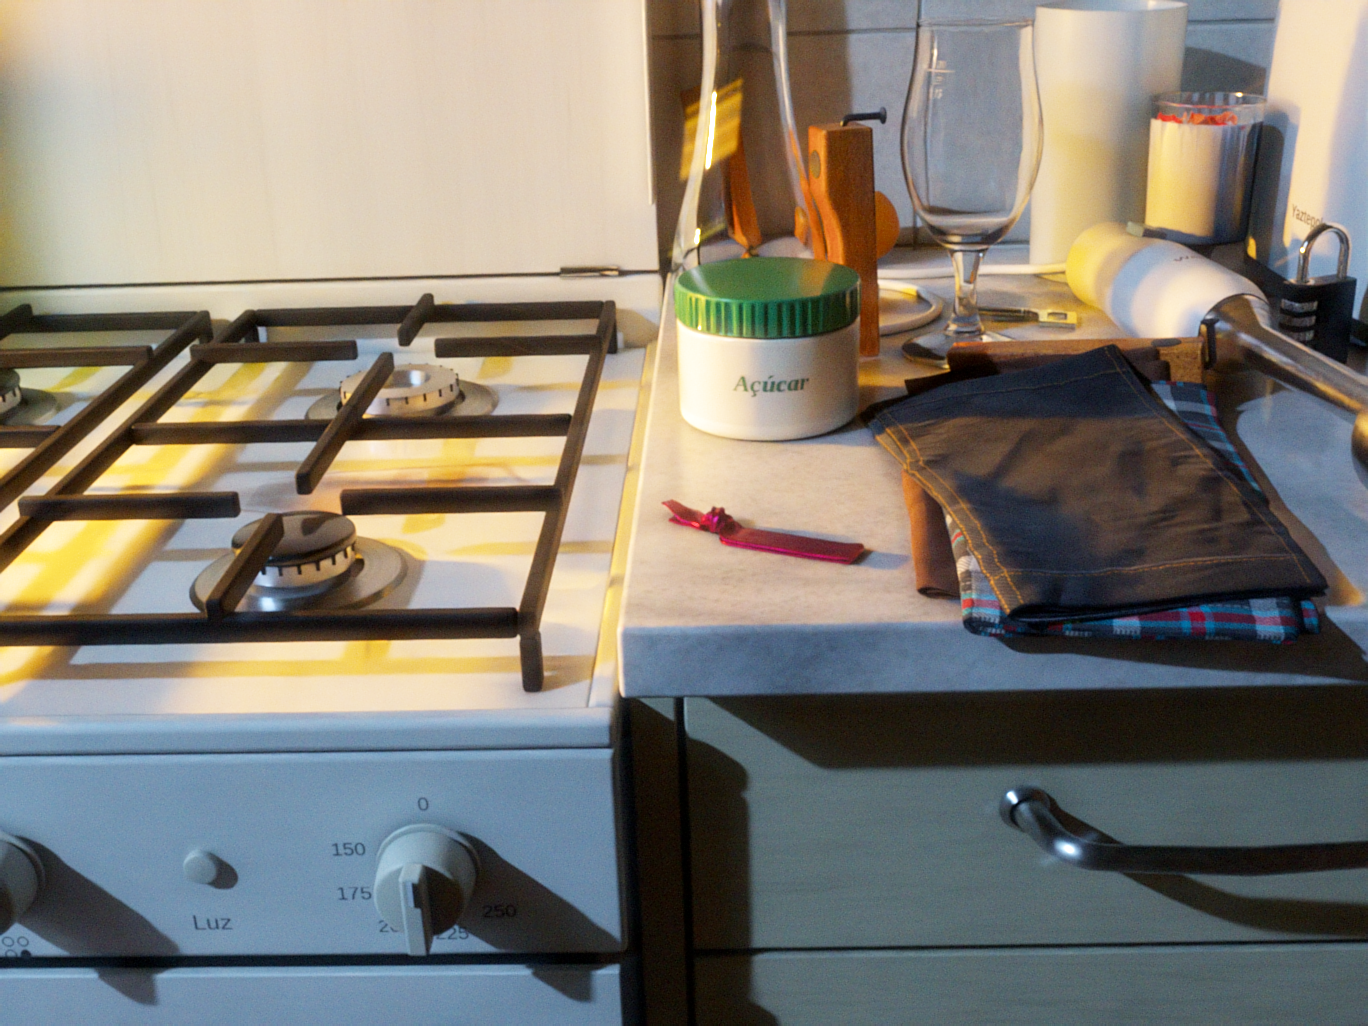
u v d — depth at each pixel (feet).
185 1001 2.121
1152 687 1.890
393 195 3.477
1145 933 2.182
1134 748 2.071
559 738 1.976
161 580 2.446
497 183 3.464
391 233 3.505
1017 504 2.043
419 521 2.641
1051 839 2.014
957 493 2.037
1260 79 3.555
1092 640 1.867
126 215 3.504
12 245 3.531
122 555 2.543
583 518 2.631
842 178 2.733
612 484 2.774
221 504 2.381
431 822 2.027
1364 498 2.181
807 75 3.573
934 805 2.110
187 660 2.189
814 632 1.870
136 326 3.533
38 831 2.045
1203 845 2.126
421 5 3.343
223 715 2.000
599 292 3.535
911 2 3.508
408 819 2.026
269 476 2.864
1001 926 2.182
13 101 3.426
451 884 1.961
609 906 2.071
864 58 3.556
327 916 2.086
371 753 1.997
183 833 2.042
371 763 1.996
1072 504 2.054
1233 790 2.092
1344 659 1.870
